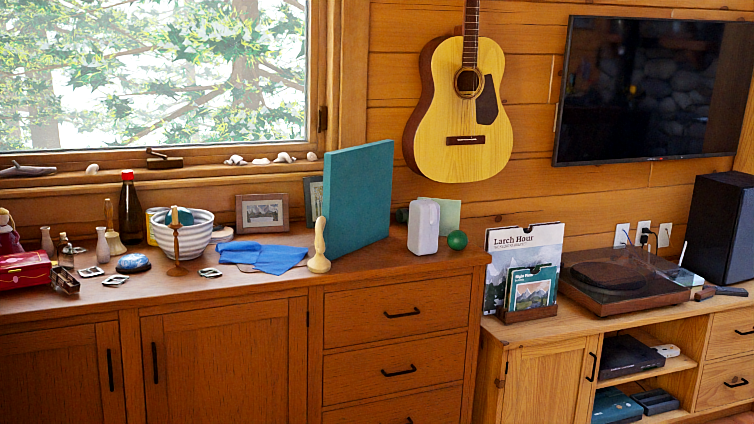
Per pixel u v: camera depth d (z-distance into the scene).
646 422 2.706
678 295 2.564
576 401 2.500
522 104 2.568
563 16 2.521
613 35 2.528
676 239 3.094
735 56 2.795
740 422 2.890
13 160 1.971
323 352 1.970
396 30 2.284
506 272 2.423
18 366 1.654
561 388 2.455
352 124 2.299
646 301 2.506
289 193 2.285
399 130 2.395
